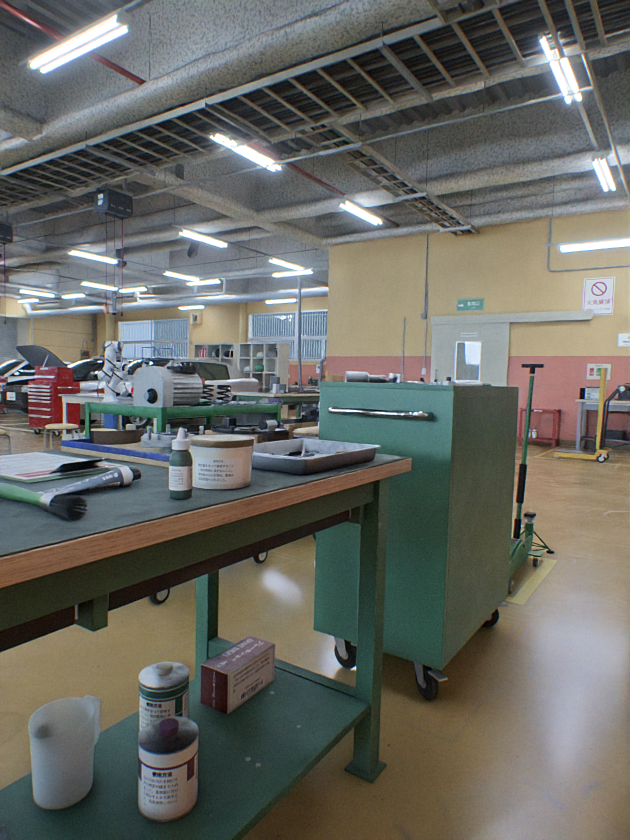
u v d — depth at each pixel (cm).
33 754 102.5
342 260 1167.5
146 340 2333.3
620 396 867.6
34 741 100.5
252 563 301.6
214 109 553.4
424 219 1052.0
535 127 738.3
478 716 167.6
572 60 548.6
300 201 949.1
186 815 102.1
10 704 167.2
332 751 150.0
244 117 581.4
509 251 981.1
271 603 248.4
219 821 100.9
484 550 197.4
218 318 2057.0
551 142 729.4
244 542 96.7
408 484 171.3
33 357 1305.0
